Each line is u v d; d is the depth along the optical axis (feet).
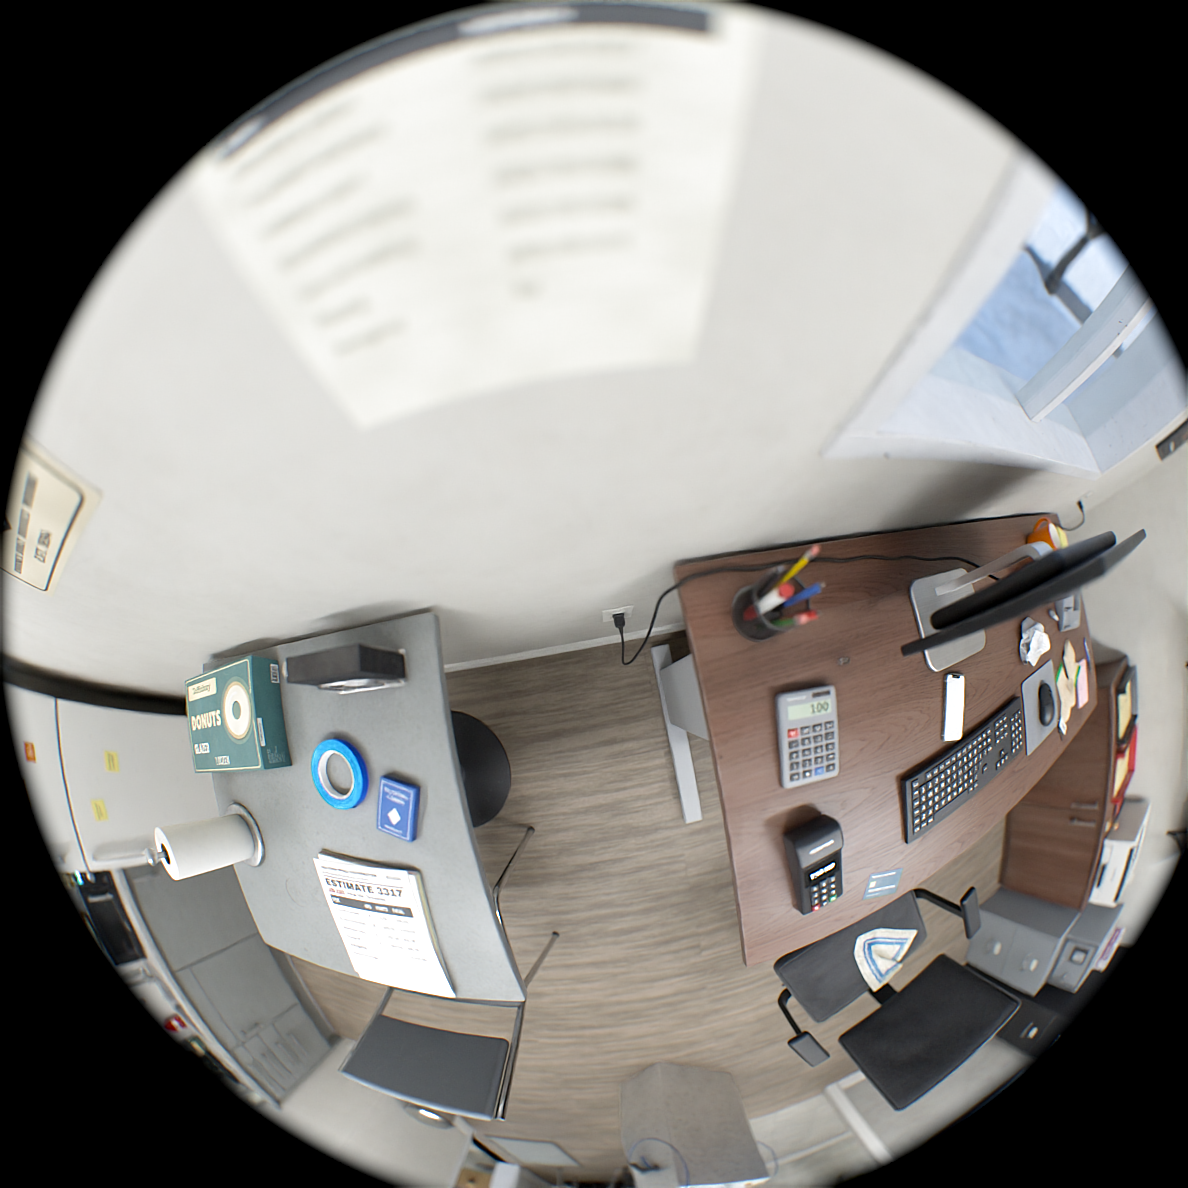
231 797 1.462
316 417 0.545
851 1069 2.174
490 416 0.726
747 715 1.702
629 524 1.419
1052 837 2.222
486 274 0.399
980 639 1.760
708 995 3.109
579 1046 2.819
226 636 1.467
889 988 1.784
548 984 3.159
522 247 0.368
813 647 1.781
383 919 1.339
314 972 2.770
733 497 1.336
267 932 1.200
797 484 1.295
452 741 1.692
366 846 1.490
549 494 1.100
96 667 0.965
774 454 1.072
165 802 1.845
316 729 1.630
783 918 1.435
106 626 0.686
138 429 0.251
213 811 2.688
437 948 1.341
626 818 3.764
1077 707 1.640
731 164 0.245
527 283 0.435
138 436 0.263
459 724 3.936
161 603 0.848
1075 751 2.223
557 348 0.585
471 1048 1.281
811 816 1.577
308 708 1.655
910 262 0.353
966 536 1.976
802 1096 2.040
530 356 0.589
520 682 4.099
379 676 1.510
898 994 1.550
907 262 0.356
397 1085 0.675
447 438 0.754
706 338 0.609
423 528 1.107
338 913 1.314
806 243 0.375
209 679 1.419
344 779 1.574
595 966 3.260
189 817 2.180
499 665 4.138
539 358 0.599
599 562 1.760
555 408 0.750
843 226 0.322
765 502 1.418
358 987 2.829
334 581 1.281
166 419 0.298
